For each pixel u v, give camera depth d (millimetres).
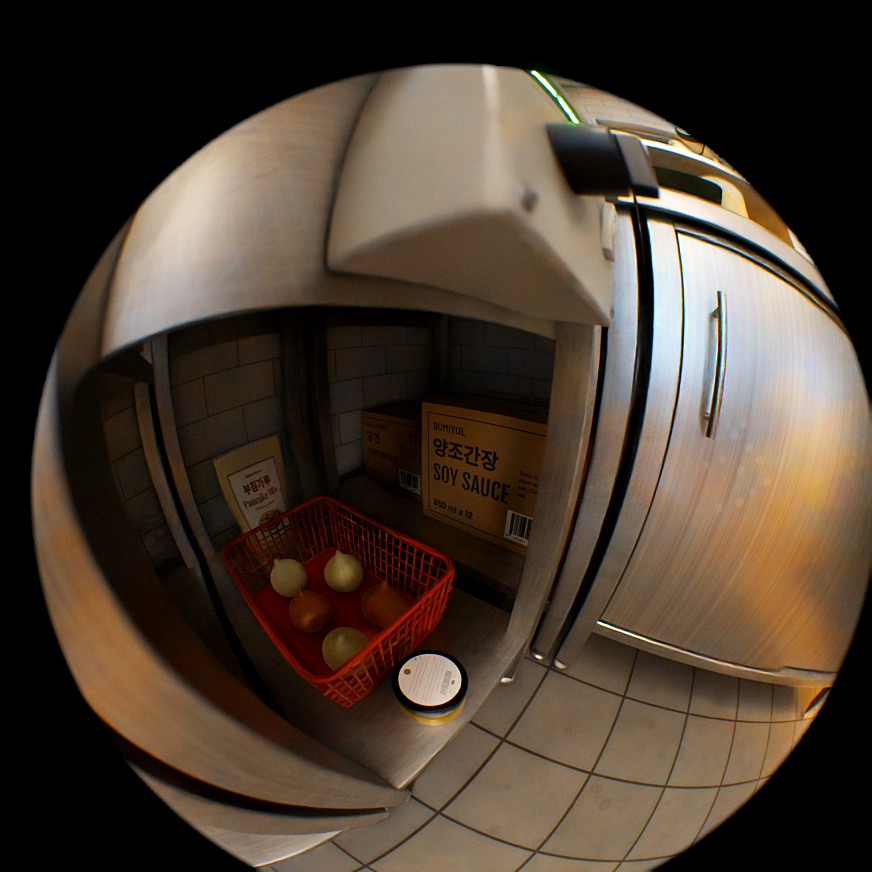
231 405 524
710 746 207
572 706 434
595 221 78
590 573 799
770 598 202
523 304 123
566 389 248
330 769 76
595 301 95
